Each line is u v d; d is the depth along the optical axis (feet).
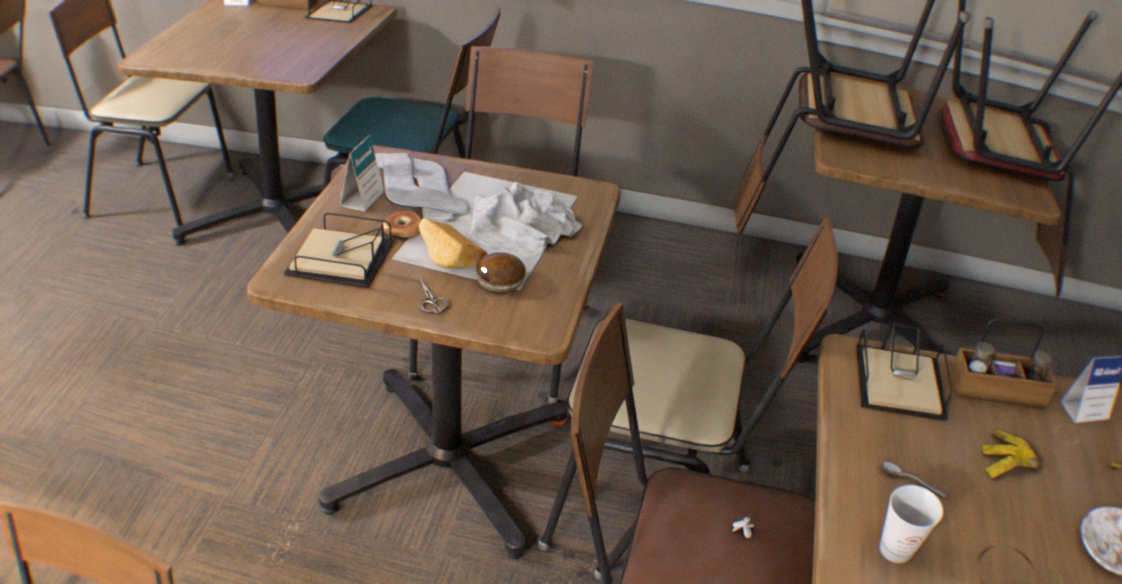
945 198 8.477
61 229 11.187
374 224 7.221
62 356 9.296
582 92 9.244
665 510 6.404
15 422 8.442
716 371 7.598
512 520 7.946
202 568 7.417
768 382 9.934
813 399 9.767
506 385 9.597
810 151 11.388
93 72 12.738
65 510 7.677
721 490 6.581
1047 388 5.992
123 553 4.047
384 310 6.394
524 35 11.277
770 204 11.916
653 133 11.692
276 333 9.935
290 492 8.209
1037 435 5.849
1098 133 10.340
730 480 6.713
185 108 10.879
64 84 12.959
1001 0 9.646
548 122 11.891
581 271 6.931
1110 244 11.118
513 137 12.108
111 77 12.731
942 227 11.565
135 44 12.336
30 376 8.992
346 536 7.886
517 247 7.099
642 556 6.090
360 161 7.239
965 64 10.259
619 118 11.668
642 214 12.352
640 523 6.348
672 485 6.604
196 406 8.940
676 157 11.816
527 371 9.791
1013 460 5.549
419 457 8.387
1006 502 5.350
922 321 11.021
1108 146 10.396
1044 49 9.832
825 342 6.492
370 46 11.739
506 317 6.438
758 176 9.678
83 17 10.579
